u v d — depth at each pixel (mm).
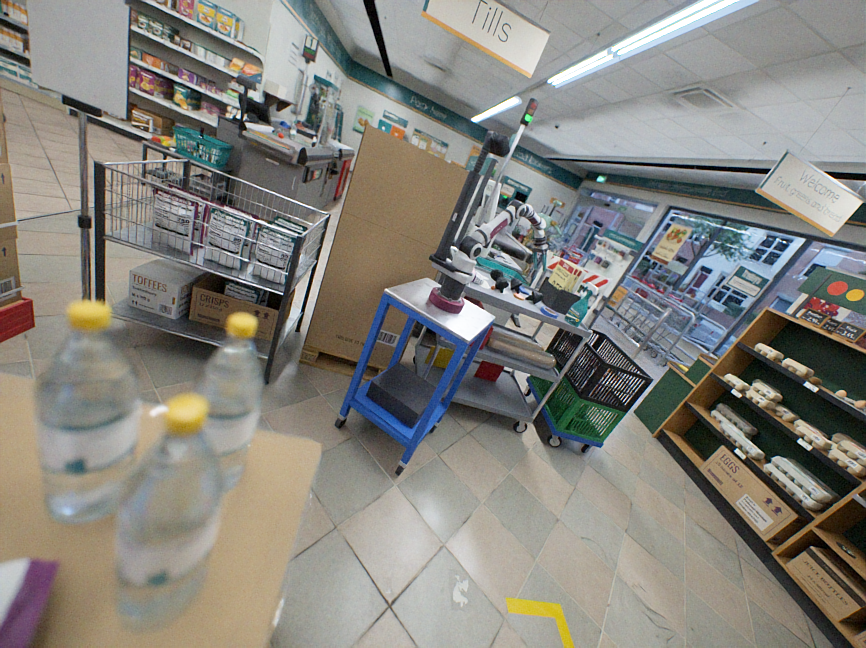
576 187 11498
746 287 4807
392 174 1628
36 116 3861
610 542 1809
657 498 2321
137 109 4611
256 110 3776
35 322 1561
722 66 3115
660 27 2428
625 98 4694
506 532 1603
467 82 7550
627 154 7356
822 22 2233
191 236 1447
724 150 4884
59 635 359
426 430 1685
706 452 2897
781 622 1807
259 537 509
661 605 1599
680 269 7175
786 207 3073
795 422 2345
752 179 5481
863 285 2123
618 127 5957
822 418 2295
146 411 607
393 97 9880
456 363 1364
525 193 10615
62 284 1827
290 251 1582
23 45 4158
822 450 2125
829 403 2286
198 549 357
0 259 1328
